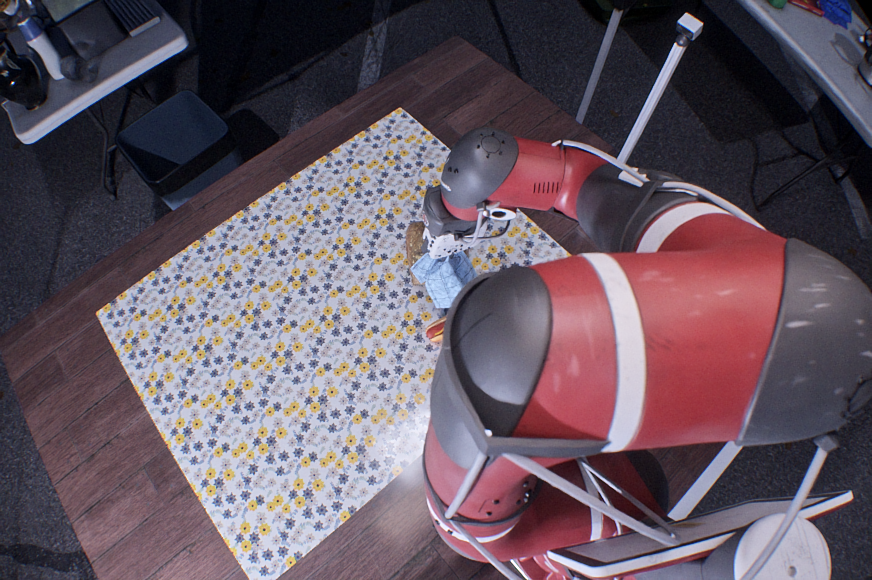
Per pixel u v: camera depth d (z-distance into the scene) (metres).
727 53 2.606
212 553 0.848
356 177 1.198
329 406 0.959
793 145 2.300
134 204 2.257
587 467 0.494
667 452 0.898
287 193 1.184
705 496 1.628
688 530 0.401
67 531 1.635
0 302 2.058
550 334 0.195
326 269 1.090
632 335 0.192
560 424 0.204
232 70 2.634
